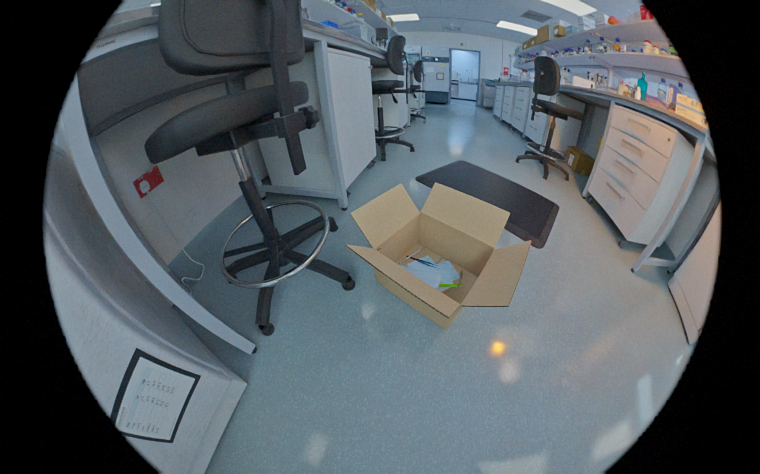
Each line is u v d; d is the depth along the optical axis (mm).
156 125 426
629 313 336
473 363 432
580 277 572
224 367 356
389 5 2638
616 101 518
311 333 539
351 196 1171
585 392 223
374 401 373
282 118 315
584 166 1388
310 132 874
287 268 755
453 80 7556
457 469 183
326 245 857
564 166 1582
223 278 695
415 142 1985
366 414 343
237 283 471
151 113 378
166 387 123
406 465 215
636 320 291
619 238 681
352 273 733
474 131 2479
